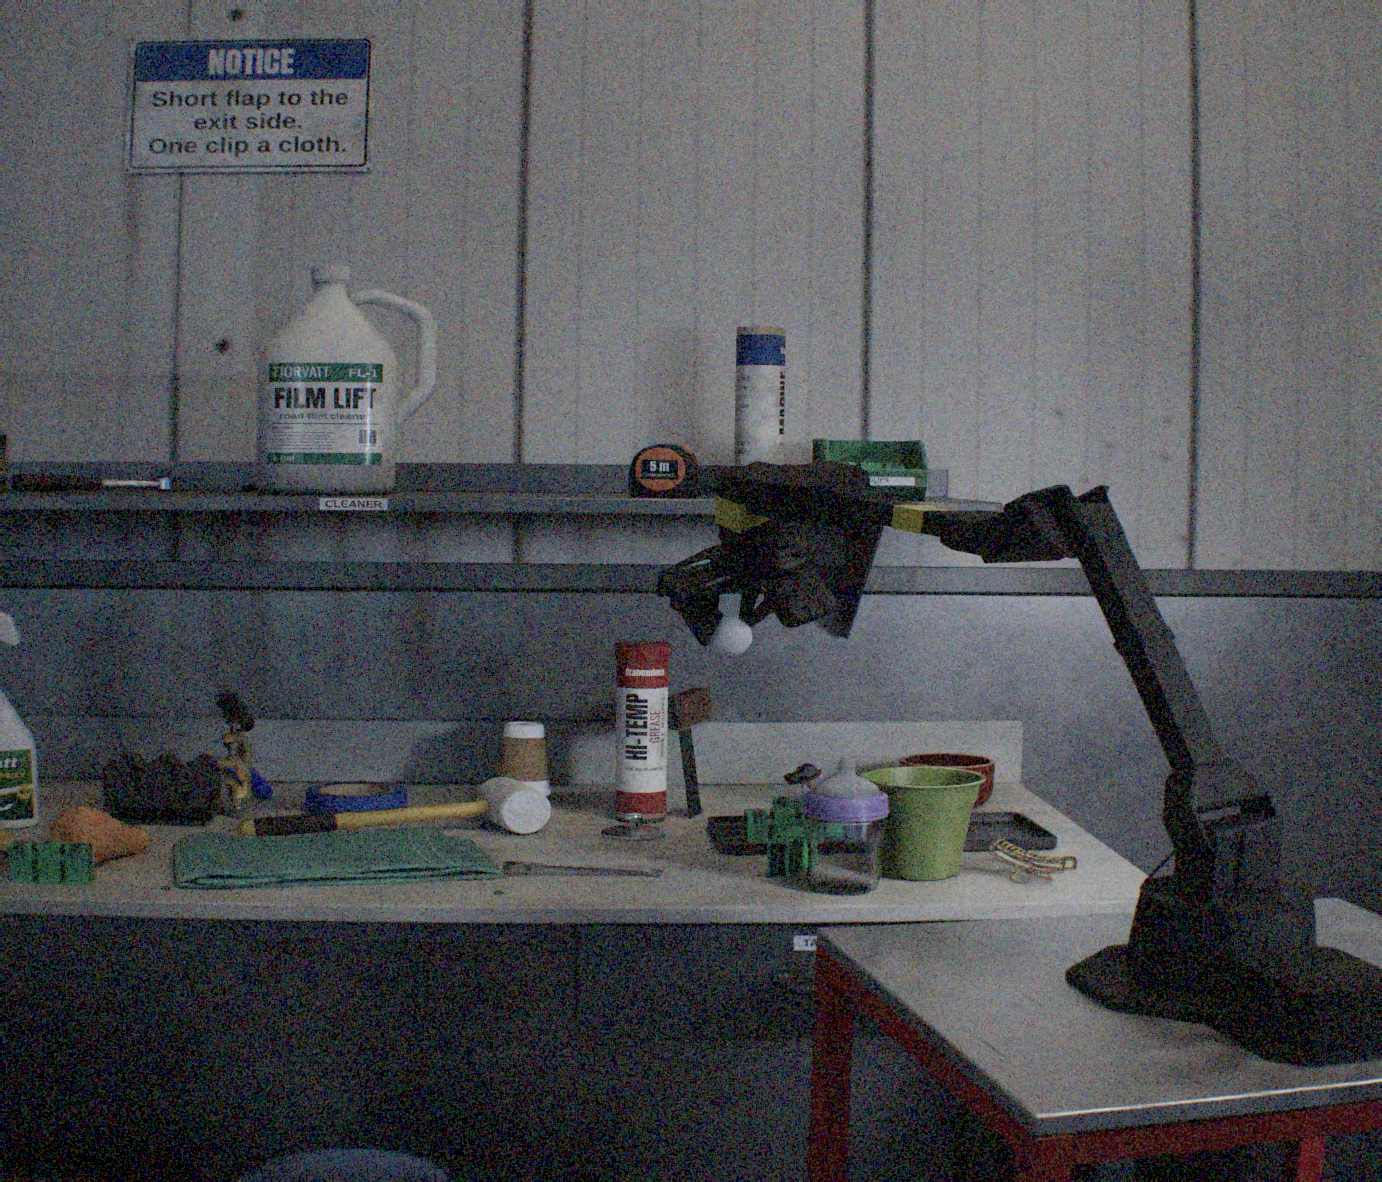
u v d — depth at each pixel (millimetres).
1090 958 1381
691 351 2294
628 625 2318
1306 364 2344
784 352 2153
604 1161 2376
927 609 2340
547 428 2291
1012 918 1697
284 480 1992
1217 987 1266
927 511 1496
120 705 2286
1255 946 1263
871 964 1396
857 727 2329
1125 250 2317
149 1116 2334
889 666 2343
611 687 2323
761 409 2139
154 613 2280
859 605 2334
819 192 2287
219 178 2238
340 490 2000
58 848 1695
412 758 2297
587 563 2309
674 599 1694
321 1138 2350
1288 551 2364
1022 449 2330
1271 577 2363
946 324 2311
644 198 2274
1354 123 2321
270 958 2326
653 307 2286
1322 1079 1106
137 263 2241
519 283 2274
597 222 2273
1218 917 1266
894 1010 1311
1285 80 2311
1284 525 2360
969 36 2281
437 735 2297
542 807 1991
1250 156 2317
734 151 2276
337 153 2241
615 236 2276
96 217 2233
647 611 2318
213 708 2294
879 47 2275
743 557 1690
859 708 2345
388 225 2257
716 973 1702
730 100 2270
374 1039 2343
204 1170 2344
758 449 2143
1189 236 2320
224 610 2285
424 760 2298
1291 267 2332
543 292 2276
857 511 1545
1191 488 2348
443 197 2258
